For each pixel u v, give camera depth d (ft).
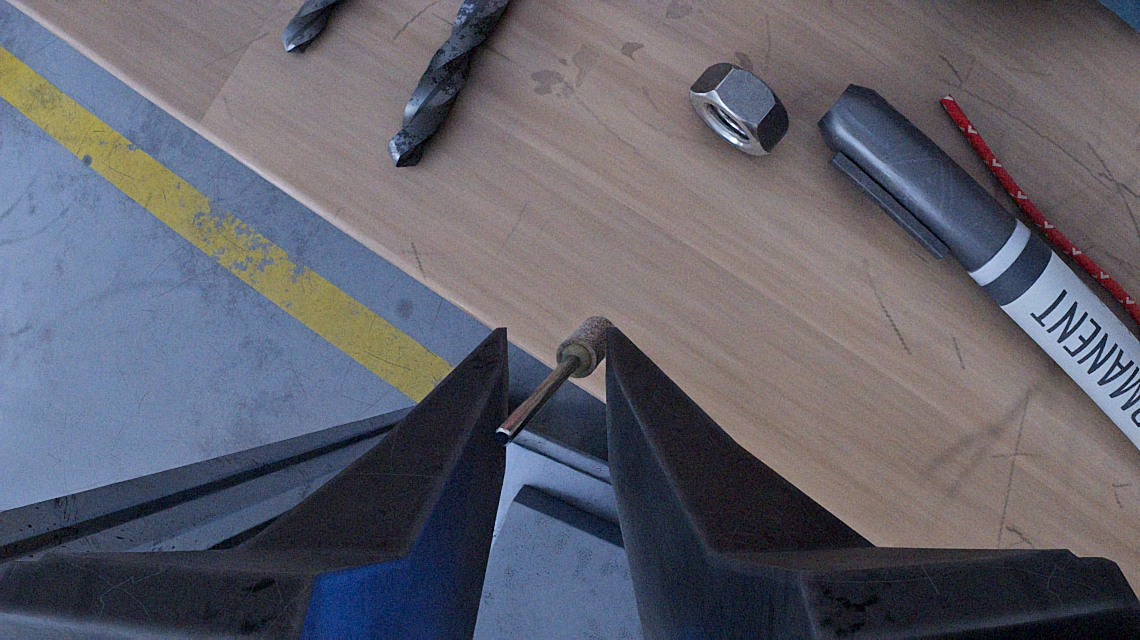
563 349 0.405
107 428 3.728
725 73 0.574
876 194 0.594
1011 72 0.624
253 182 3.721
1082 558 0.168
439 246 0.649
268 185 3.715
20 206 3.811
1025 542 0.609
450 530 0.289
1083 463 0.609
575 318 0.640
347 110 0.658
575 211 0.643
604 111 0.645
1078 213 0.617
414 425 0.313
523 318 0.643
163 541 0.887
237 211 3.721
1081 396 0.611
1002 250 0.565
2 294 3.799
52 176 3.802
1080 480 0.608
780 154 0.635
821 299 0.628
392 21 0.659
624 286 0.639
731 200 0.636
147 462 3.707
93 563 0.166
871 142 0.578
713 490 0.271
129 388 3.727
